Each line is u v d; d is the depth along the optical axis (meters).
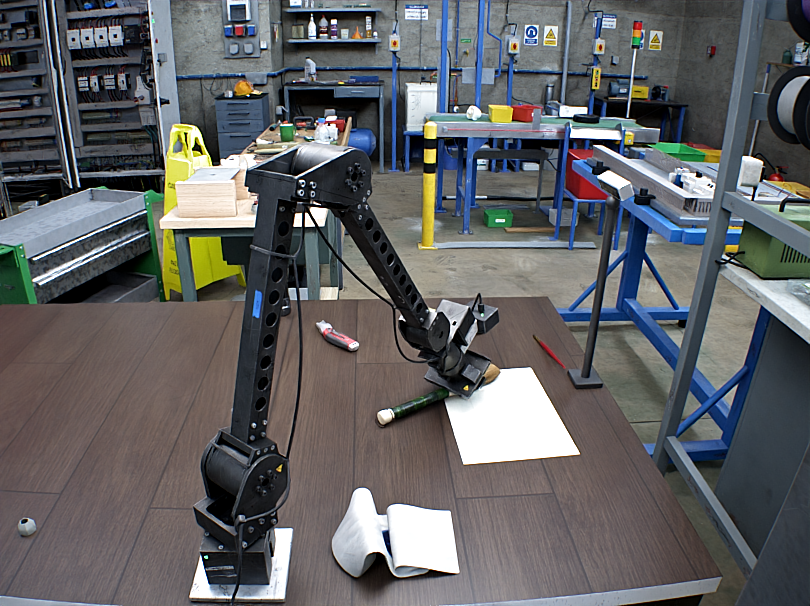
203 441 1.050
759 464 1.652
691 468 1.586
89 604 0.720
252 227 1.945
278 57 5.893
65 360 1.292
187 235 1.945
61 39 5.033
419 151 6.676
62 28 4.992
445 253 4.043
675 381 1.662
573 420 1.122
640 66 6.436
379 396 1.194
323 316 1.517
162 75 5.052
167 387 1.207
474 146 4.171
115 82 5.263
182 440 1.051
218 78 5.528
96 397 1.164
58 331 1.418
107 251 2.249
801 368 1.476
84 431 1.060
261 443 0.729
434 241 4.208
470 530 0.870
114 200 2.520
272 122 5.737
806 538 0.260
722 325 3.098
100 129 5.415
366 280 3.605
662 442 1.735
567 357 1.339
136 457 1.002
